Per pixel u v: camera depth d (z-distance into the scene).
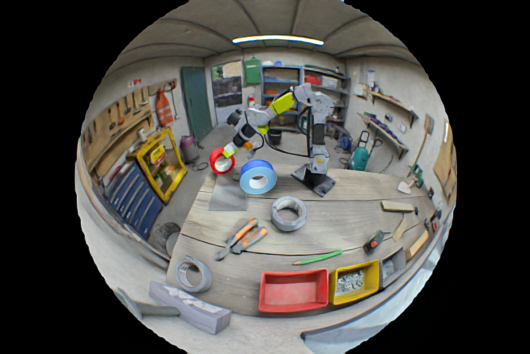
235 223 0.407
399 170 0.988
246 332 0.081
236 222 0.410
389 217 0.357
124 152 0.871
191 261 0.255
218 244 0.346
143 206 1.014
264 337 0.067
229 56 2.038
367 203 0.435
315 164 0.460
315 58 1.899
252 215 0.431
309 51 1.784
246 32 1.004
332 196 0.480
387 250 0.252
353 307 0.128
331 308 0.167
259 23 0.705
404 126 0.744
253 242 0.343
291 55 1.961
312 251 0.326
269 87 2.665
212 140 2.893
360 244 0.310
